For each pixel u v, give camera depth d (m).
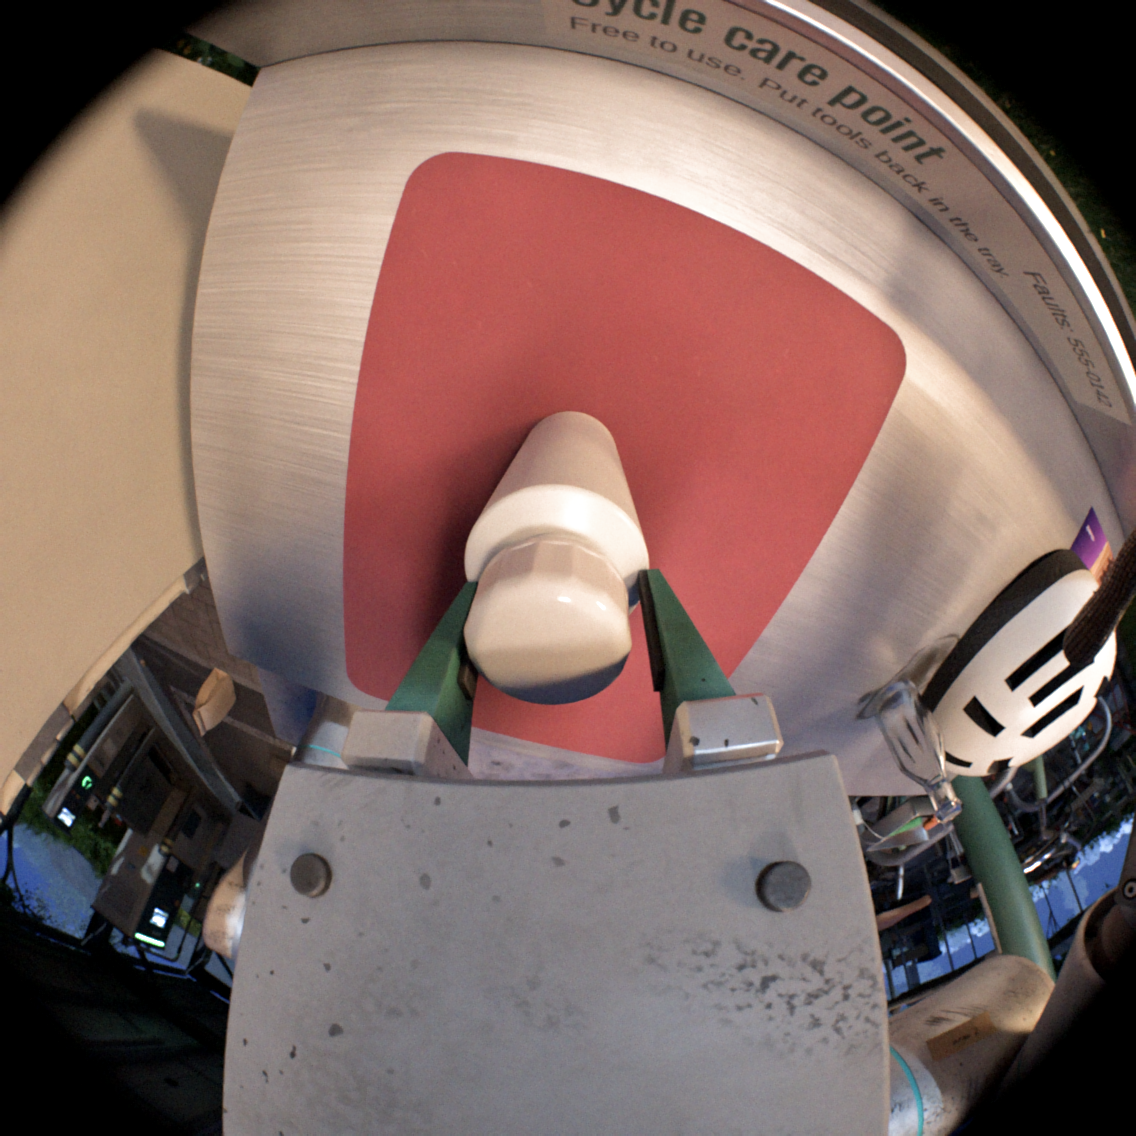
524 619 0.080
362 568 0.260
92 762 1.577
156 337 0.179
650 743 0.343
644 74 0.092
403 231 0.147
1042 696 0.182
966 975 0.088
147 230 0.113
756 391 0.185
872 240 0.127
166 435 0.236
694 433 0.201
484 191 0.136
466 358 0.186
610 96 0.103
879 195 0.109
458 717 0.087
